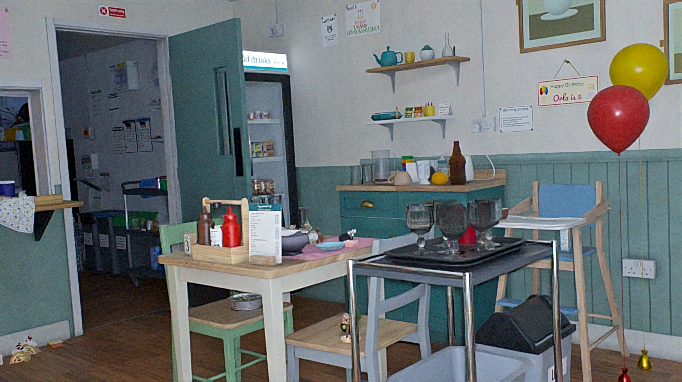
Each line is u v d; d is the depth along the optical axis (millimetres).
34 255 3966
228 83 4166
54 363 3639
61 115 4070
